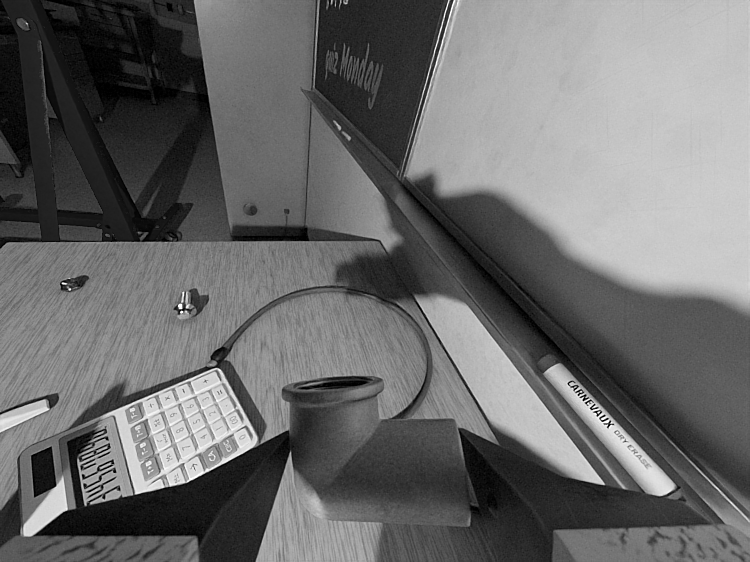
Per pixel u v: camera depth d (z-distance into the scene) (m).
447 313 0.422
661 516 0.057
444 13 0.353
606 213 0.206
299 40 1.143
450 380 0.364
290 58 1.174
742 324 0.149
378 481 0.089
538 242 0.259
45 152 0.820
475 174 0.329
